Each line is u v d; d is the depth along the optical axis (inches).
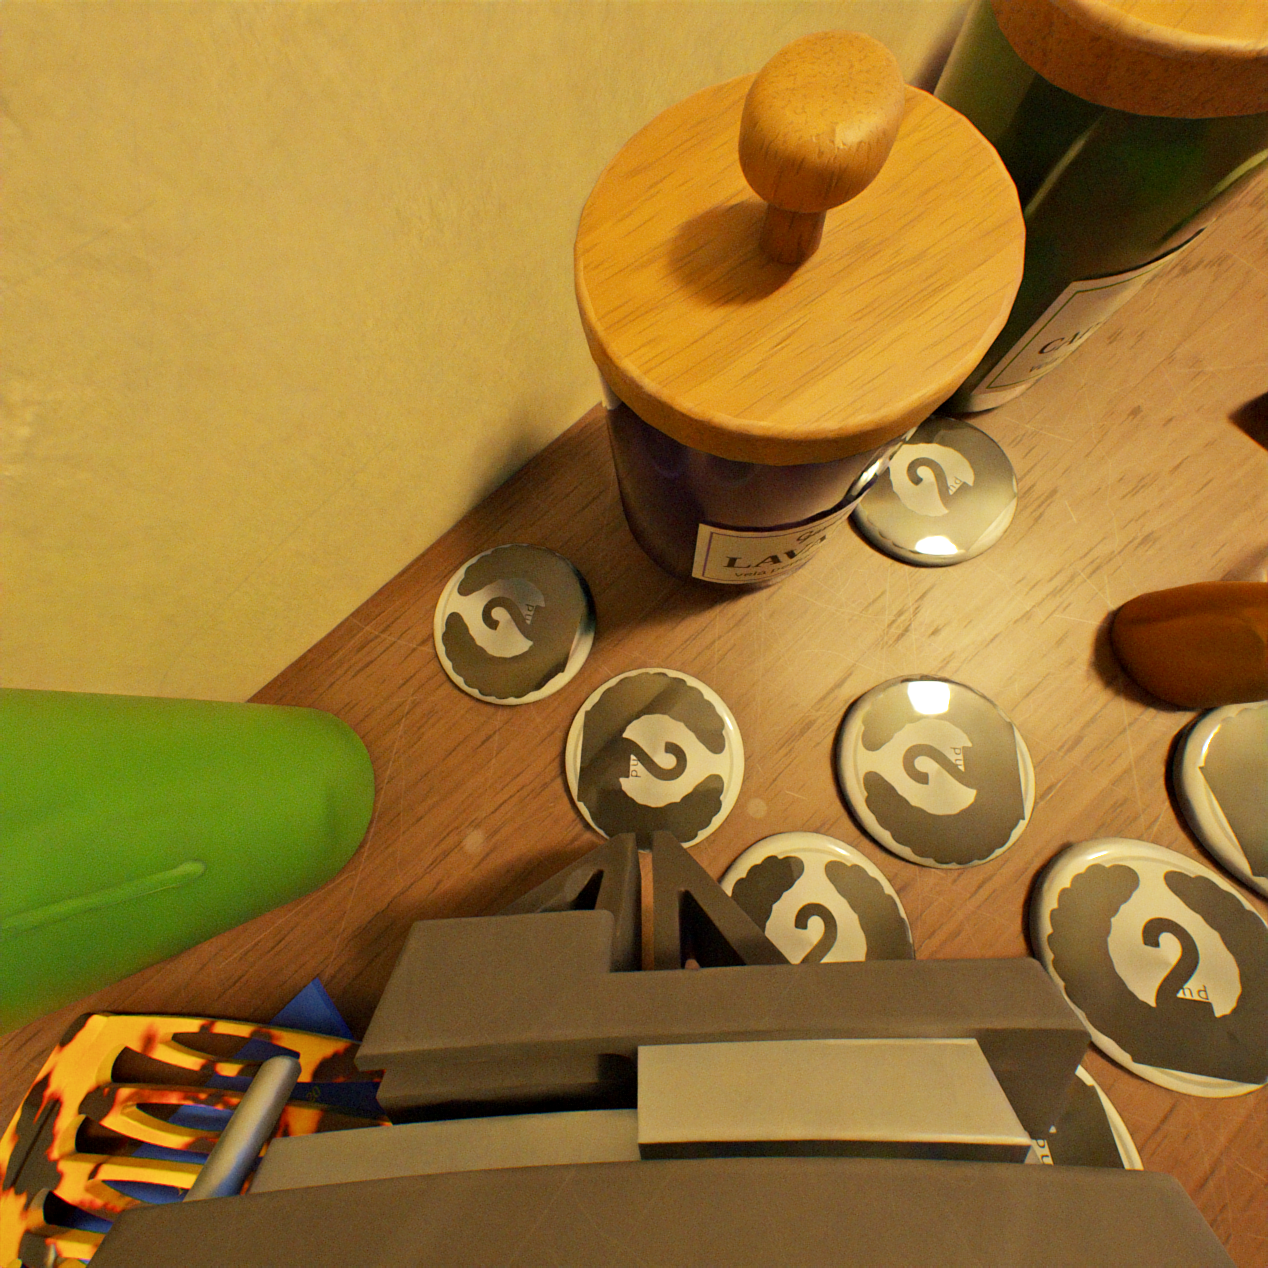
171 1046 5.49
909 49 7.06
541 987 2.61
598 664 6.58
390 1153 2.38
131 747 3.75
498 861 6.08
